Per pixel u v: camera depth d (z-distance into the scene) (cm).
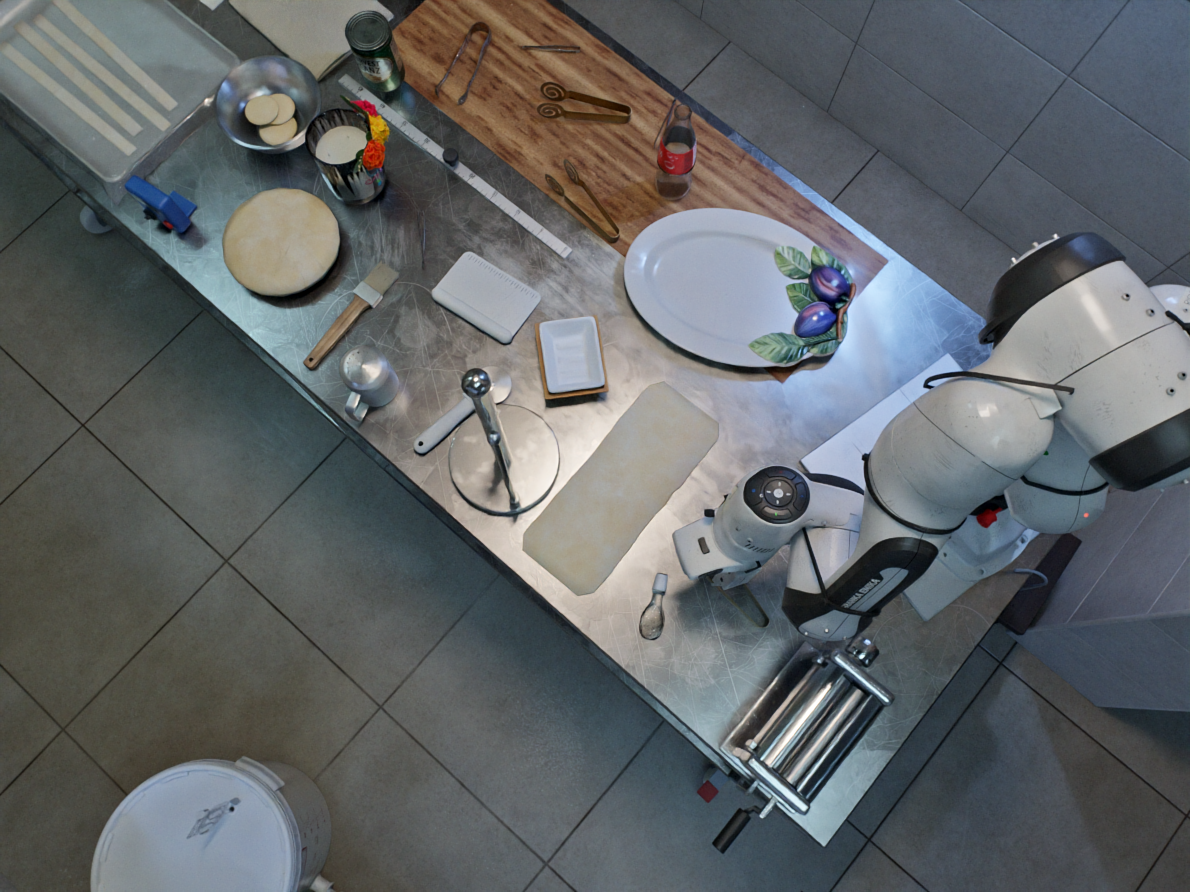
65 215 243.3
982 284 240.4
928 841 208.1
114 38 155.5
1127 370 68.9
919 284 146.3
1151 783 211.4
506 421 138.3
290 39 154.8
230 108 148.6
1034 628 205.1
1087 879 206.4
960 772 211.7
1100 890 205.9
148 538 223.2
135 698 214.3
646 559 135.7
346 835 207.6
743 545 106.0
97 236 242.0
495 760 211.6
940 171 238.8
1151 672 180.1
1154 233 206.2
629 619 133.6
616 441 139.6
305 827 186.9
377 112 152.2
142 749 211.7
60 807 208.6
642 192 149.6
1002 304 74.9
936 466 77.7
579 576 134.7
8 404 230.9
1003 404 73.1
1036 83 197.1
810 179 247.3
